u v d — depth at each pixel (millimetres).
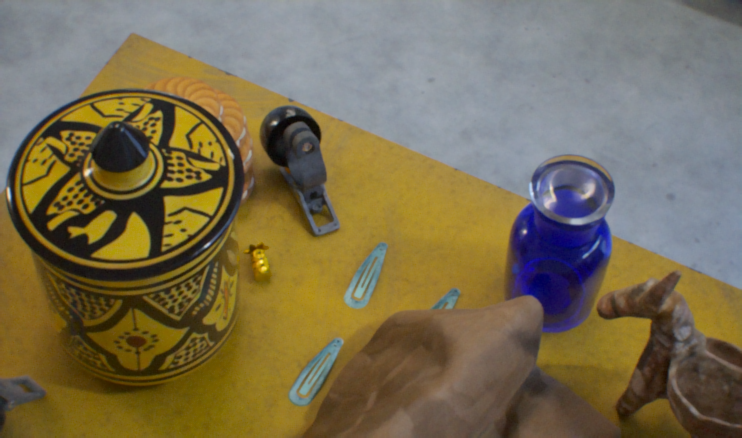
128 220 769
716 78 2178
